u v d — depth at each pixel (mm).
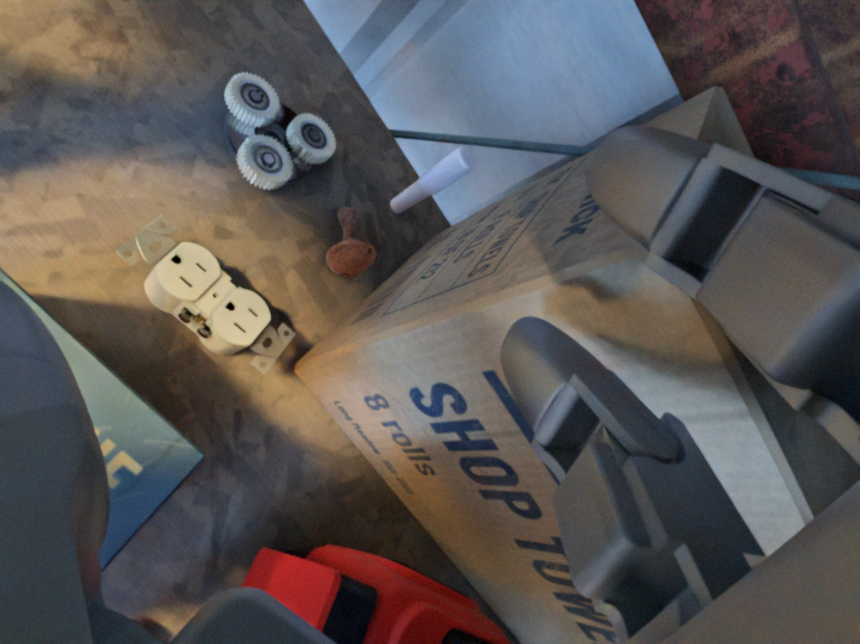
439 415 257
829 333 57
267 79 375
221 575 267
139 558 244
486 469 262
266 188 349
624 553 83
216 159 329
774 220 68
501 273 205
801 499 166
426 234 450
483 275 219
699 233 92
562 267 169
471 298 204
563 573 278
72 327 250
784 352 61
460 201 737
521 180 662
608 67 530
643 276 149
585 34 519
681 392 166
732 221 92
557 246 189
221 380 294
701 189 87
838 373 61
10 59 261
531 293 177
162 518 255
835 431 60
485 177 690
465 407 240
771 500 171
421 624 198
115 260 272
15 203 247
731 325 71
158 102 312
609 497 89
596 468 95
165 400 271
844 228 63
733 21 294
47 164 261
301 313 343
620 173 102
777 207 68
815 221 62
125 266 275
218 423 287
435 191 392
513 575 317
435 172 378
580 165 298
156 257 263
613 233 165
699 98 265
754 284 68
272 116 342
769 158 324
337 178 396
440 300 229
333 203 387
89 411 166
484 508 287
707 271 97
